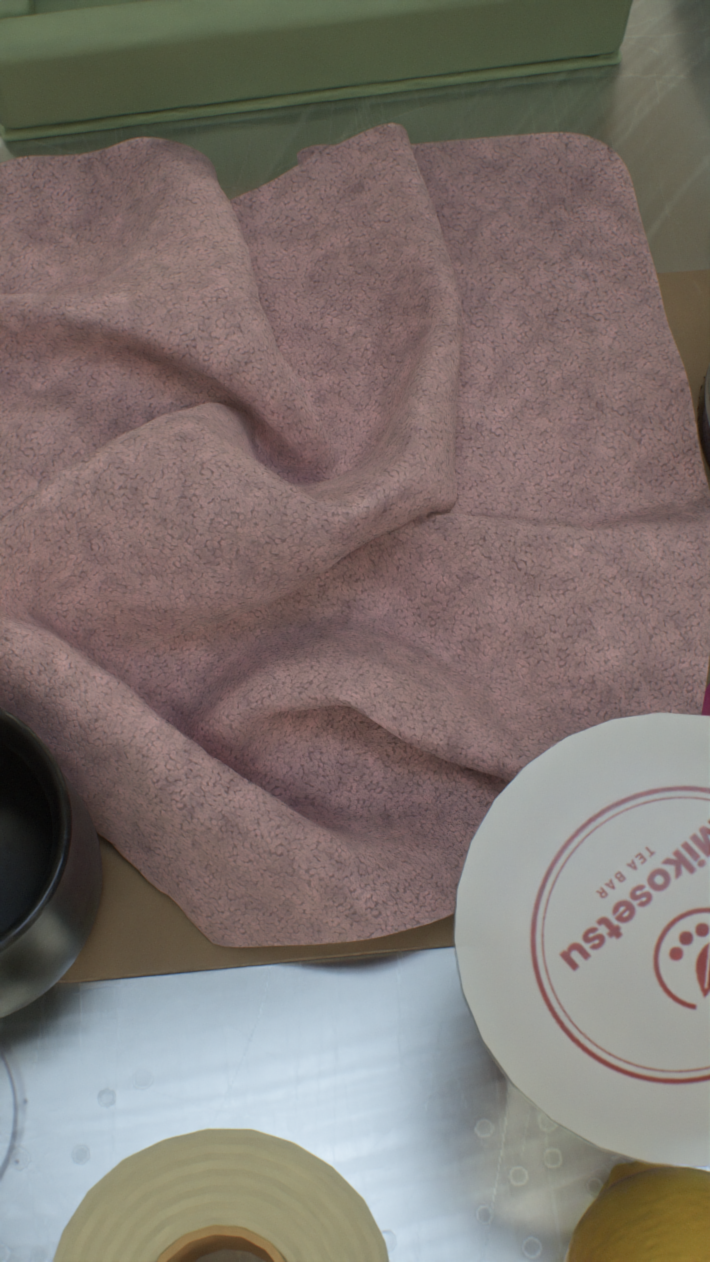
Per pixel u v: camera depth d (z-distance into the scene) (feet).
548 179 1.954
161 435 1.627
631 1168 1.517
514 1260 1.556
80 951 1.547
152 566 1.634
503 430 1.827
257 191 1.933
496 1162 1.585
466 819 1.659
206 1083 1.604
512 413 1.833
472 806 1.669
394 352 1.821
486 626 1.706
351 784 1.688
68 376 1.804
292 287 1.884
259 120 1.982
